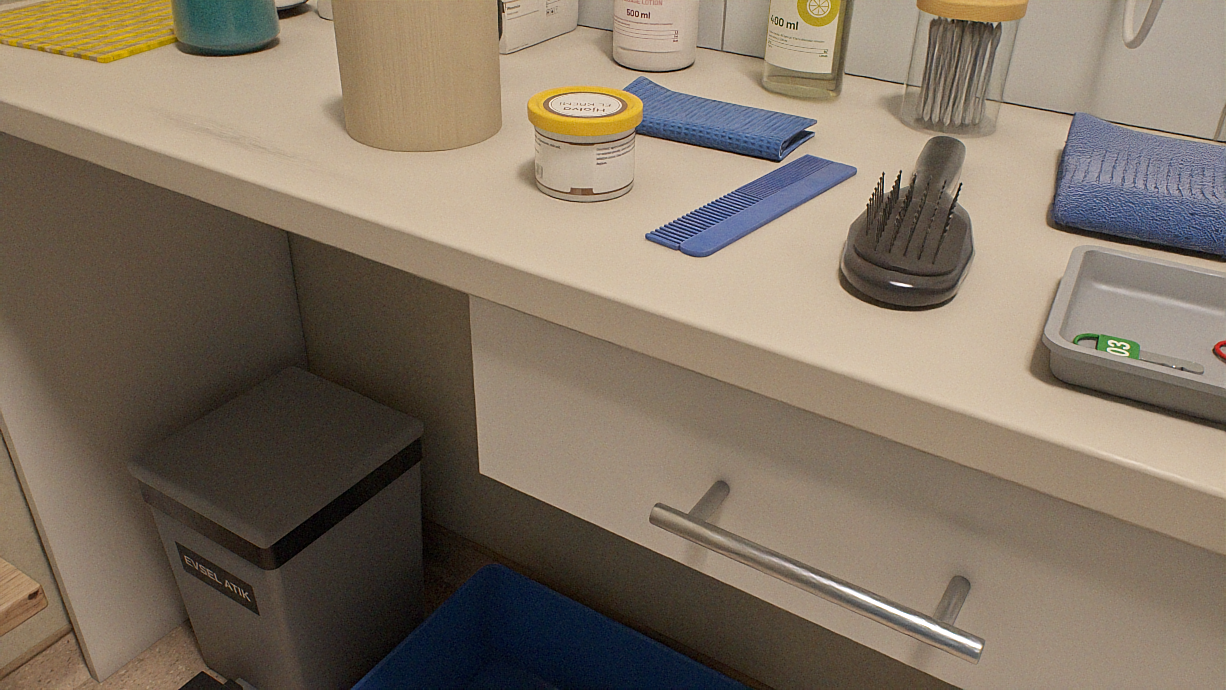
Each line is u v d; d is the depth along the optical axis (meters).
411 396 1.390
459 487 1.421
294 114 0.735
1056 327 0.445
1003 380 0.447
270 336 1.409
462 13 0.641
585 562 1.340
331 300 1.394
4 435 1.130
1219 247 0.550
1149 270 0.506
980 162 0.680
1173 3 0.702
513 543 1.410
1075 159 0.638
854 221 0.556
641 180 0.640
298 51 0.878
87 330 1.164
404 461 1.251
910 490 0.473
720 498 0.527
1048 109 0.777
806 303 0.505
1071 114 0.771
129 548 1.309
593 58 0.878
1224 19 0.690
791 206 0.601
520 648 1.349
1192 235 0.554
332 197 0.606
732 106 0.731
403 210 0.592
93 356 1.180
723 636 1.255
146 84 0.788
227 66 0.835
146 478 1.160
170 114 0.729
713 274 0.530
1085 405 0.432
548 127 0.585
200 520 1.140
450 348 1.299
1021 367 0.457
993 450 0.429
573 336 0.549
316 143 0.684
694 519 0.506
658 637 1.318
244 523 1.087
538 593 1.286
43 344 1.122
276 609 1.149
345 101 0.685
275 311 1.403
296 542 1.123
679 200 0.613
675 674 1.204
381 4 0.625
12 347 1.093
